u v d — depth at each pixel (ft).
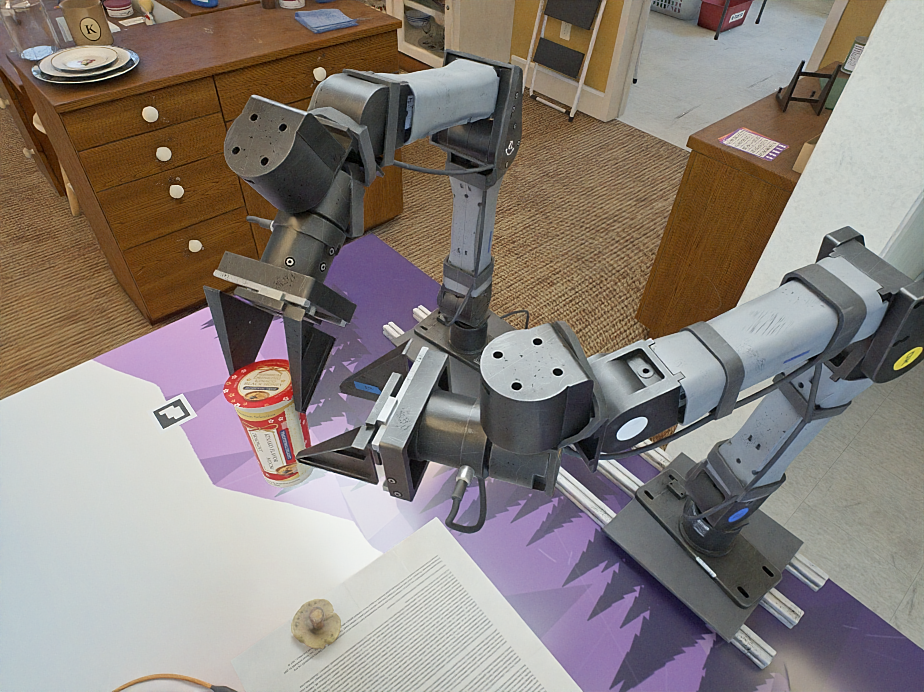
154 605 2.371
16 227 8.330
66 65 5.260
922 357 1.659
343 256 4.000
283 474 1.825
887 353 1.546
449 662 2.258
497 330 3.419
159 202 6.034
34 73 5.152
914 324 1.481
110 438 2.919
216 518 2.641
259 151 1.416
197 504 2.686
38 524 2.594
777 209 5.180
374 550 2.560
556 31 11.204
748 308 1.509
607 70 10.770
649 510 2.619
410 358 3.246
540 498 2.763
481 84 2.089
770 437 1.968
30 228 8.324
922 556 5.313
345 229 1.722
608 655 2.294
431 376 1.511
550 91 11.907
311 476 2.806
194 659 2.238
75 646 2.256
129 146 5.547
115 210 5.786
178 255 6.503
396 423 1.412
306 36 6.214
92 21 5.618
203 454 2.872
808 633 2.376
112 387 3.144
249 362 1.815
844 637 2.370
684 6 15.501
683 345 1.477
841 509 5.620
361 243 4.109
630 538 2.544
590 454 1.455
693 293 6.252
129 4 7.382
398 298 3.718
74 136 5.200
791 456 2.002
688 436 5.088
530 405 1.183
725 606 2.354
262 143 1.419
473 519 2.677
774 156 5.233
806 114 5.880
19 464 2.801
